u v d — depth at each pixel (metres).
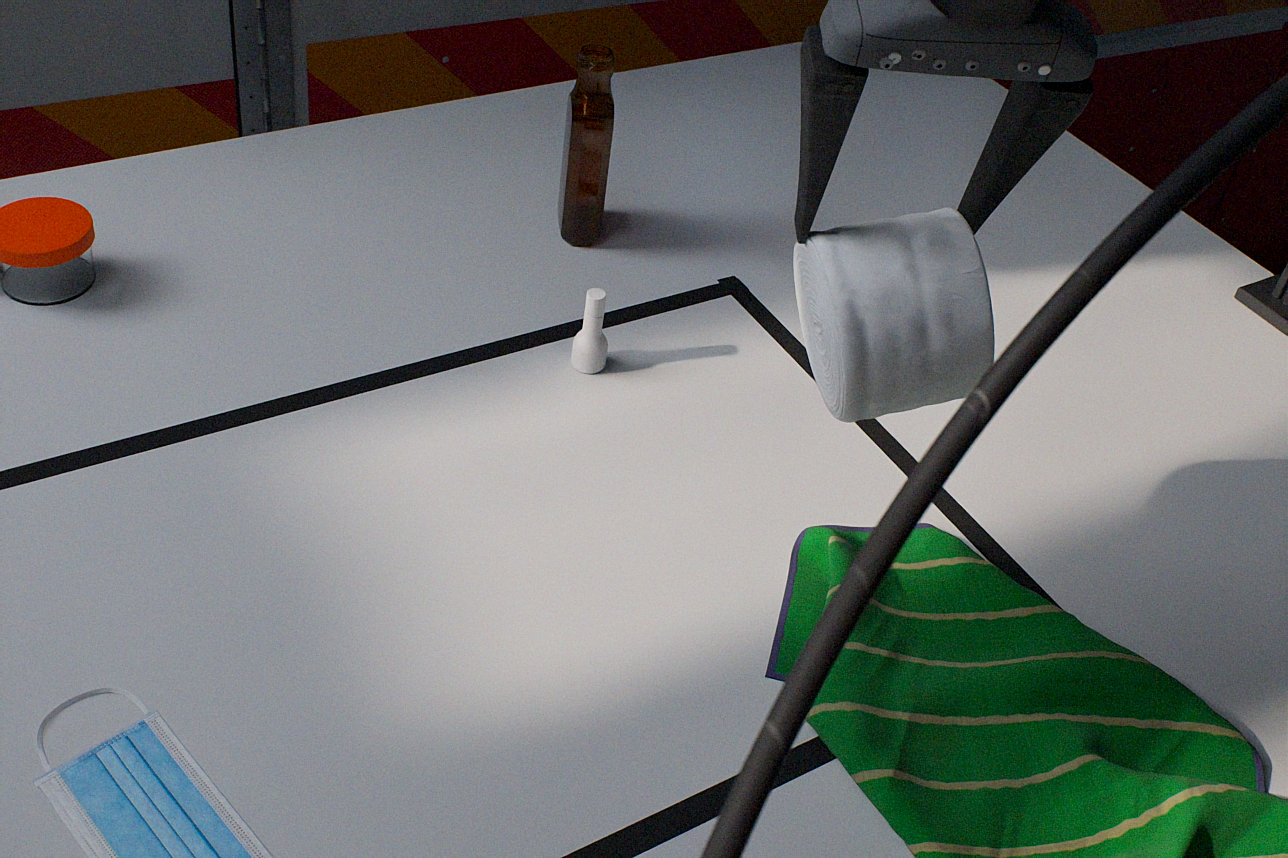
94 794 0.692
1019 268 1.170
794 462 0.949
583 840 0.708
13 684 0.737
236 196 1.112
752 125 1.304
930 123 1.350
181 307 0.997
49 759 0.705
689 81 1.356
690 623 0.828
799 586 0.859
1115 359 1.086
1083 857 0.732
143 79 1.393
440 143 1.212
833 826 0.732
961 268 0.647
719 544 0.881
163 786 0.700
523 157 1.210
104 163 1.126
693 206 1.182
